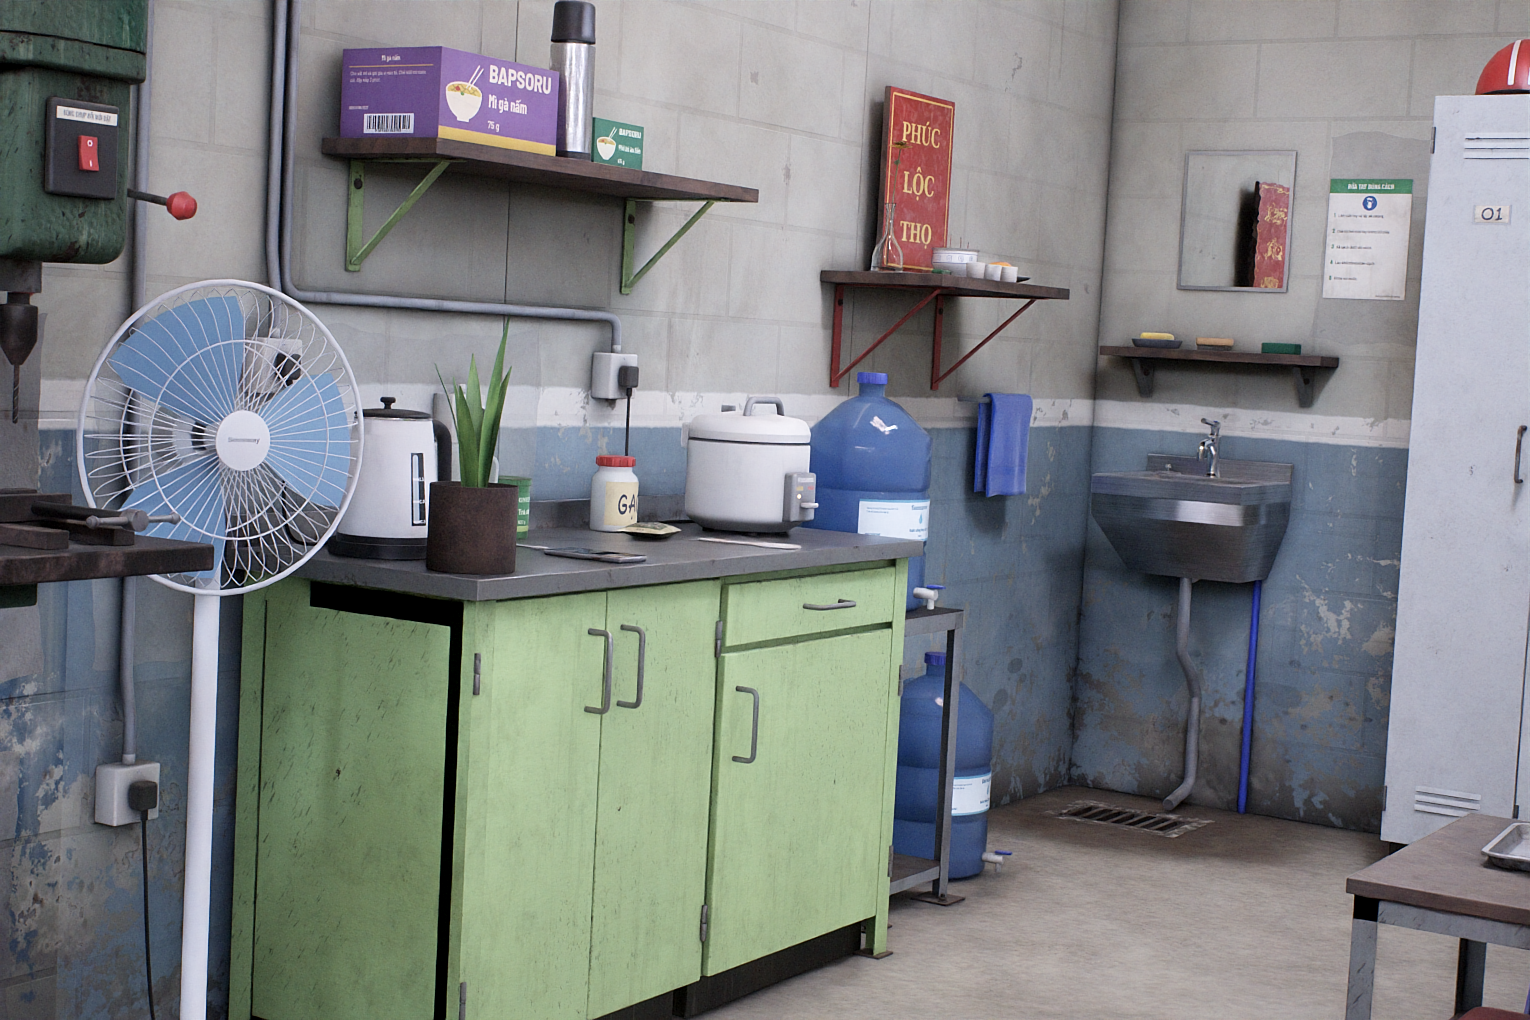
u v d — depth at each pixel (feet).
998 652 18.725
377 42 11.891
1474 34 18.015
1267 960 14.469
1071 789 19.927
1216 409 19.294
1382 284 18.477
